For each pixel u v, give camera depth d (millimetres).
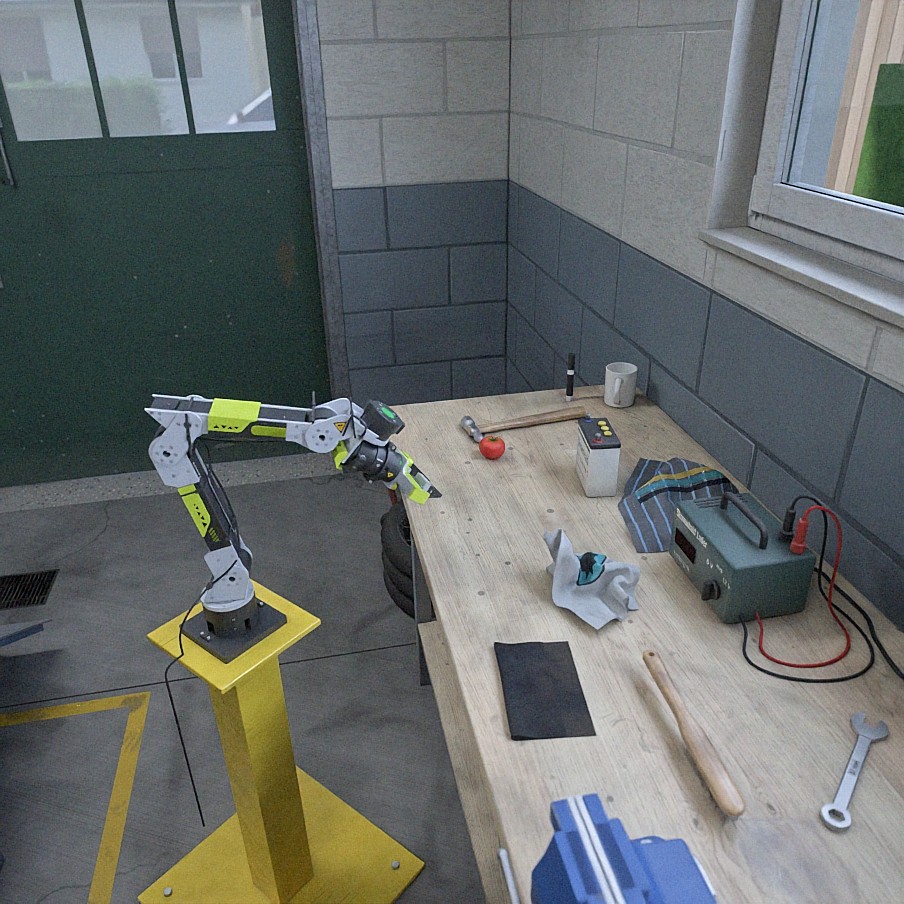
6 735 2201
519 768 984
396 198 3025
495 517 1510
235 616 1370
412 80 2847
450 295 3250
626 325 2105
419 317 3264
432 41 2803
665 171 1792
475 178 3051
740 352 1565
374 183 2984
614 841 755
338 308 3171
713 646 1175
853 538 1291
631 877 722
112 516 3237
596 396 2020
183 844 1885
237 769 1563
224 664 1347
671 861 791
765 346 1477
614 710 1066
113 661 2461
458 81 2880
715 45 1532
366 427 1236
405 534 2800
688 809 926
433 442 1804
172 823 1937
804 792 943
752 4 1442
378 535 3067
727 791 906
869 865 858
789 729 1030
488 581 1330
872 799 933
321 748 2136
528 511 1527
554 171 2539
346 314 3198
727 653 1161
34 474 3457
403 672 2389
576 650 1173
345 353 3264
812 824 905
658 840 876
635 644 1182
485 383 3468
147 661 2458
